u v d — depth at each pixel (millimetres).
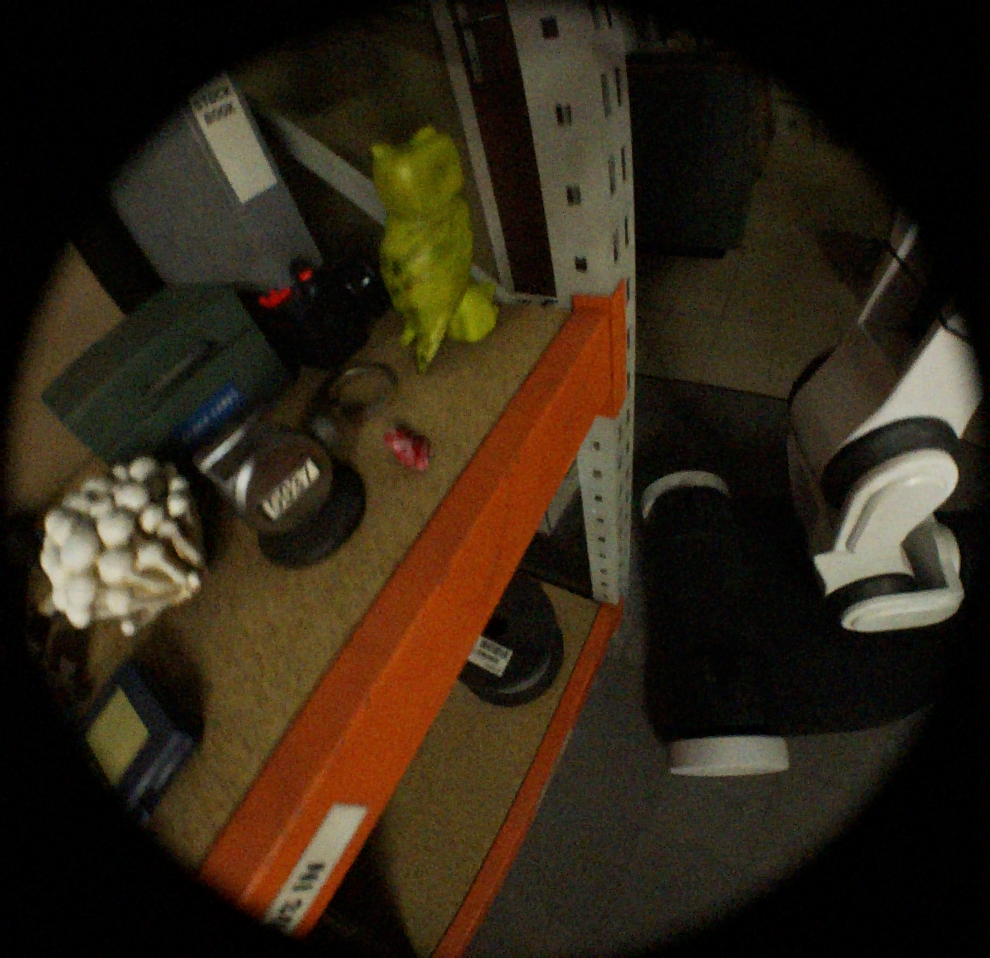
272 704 196
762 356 1383
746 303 1578
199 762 184
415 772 690
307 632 217
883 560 538
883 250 1195
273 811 164
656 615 958
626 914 634
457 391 312
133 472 228
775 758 597
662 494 942
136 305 538
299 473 227
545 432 281
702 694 662
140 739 177
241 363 324
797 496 593
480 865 586
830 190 2082
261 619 228
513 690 721
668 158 1584
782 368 1330
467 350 342
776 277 1645
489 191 1119
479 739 703
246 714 195
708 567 803
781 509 861
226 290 298
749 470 1130
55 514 201
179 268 444
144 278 536
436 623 222
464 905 554
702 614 753
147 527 209
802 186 2160
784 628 721
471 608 253
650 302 1711
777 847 637
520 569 948
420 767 693
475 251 1161
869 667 643
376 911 565
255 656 214
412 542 238
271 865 153
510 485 256
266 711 194
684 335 1535
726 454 1179
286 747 181
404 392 326
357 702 188
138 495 207
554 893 682
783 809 675
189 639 230
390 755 215
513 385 301
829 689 642
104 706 192
